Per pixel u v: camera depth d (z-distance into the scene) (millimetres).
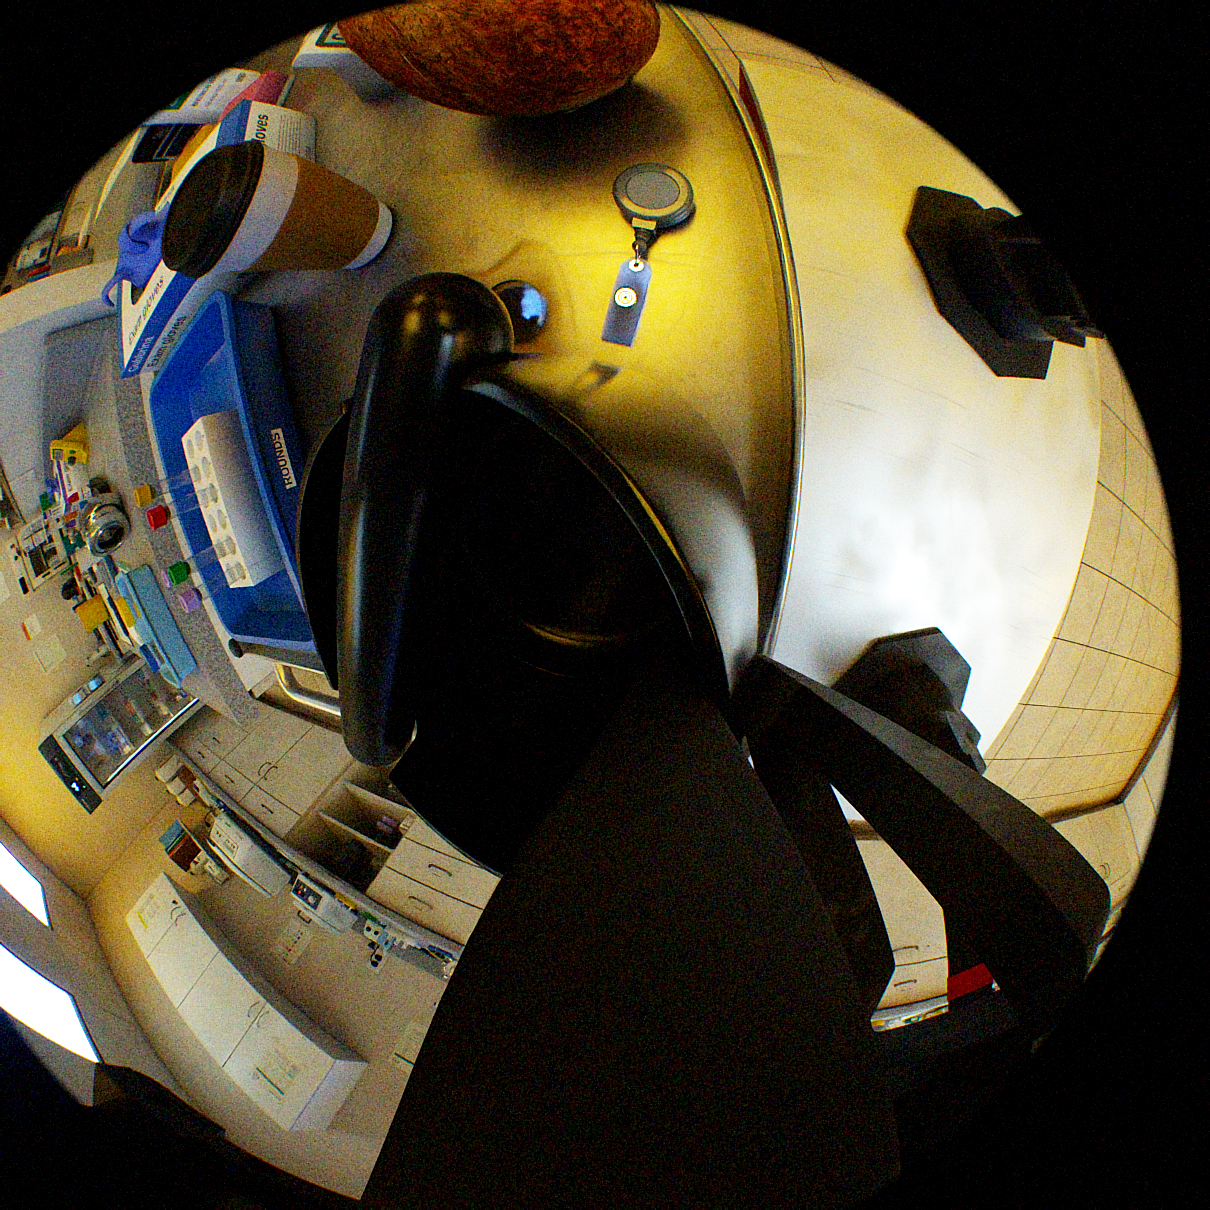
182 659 399
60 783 1289
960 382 143
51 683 1312
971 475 180
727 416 126
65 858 1145
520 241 108
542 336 132
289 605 301
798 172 99
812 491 272
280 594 299
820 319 187
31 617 1119
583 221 96
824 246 142
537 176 85
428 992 1324
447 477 65
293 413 195
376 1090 834
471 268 121
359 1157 467
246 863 1455
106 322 144
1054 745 550
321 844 1711
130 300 101
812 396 228
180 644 396
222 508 216
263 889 1539
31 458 245
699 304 104
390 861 1411
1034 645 193
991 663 240
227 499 215
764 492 136
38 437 218
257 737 2160
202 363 181
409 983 1361
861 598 297
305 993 1232
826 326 188
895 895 850
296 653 342
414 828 1556
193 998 827
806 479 269
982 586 218
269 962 1346
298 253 87
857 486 249
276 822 1577
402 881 1328
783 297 81
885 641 299
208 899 1613
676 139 56
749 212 70
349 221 88
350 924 1467
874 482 239
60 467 292
